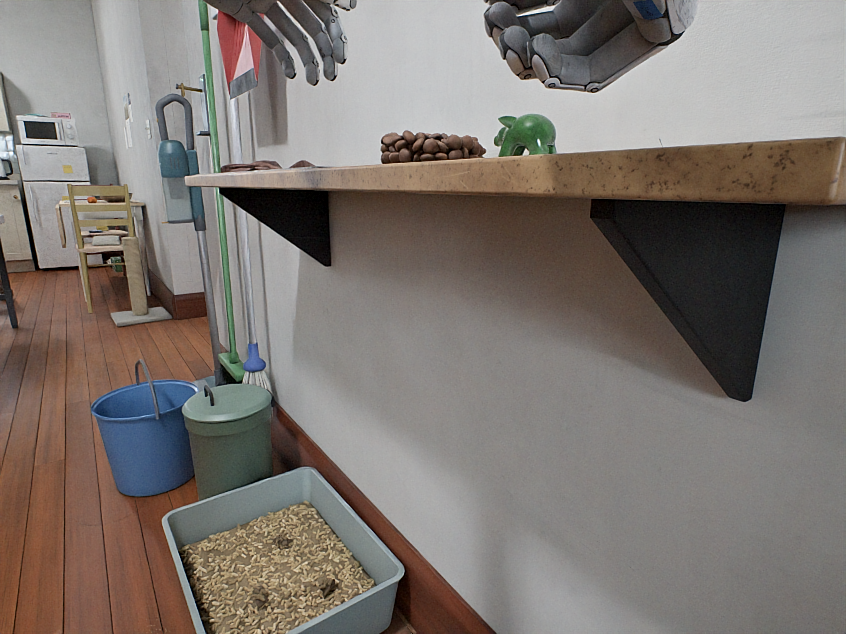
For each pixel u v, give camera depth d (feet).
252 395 4.421
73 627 3.375
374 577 3.586
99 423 4.594
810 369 1.339
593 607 2.099
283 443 5.324
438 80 2.454
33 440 5.822
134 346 9.197
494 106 2.166
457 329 2.610
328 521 4.188
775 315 1.389
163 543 4.167
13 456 5.479
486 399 2.493
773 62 1.311
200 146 6.868
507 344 2.310
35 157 16.034
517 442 2.347
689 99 1.497
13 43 16.740
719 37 1.407
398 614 3.489
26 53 16.974
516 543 2.457
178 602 3.581
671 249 1.047
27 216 17.483
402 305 3.034
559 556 2.223
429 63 2.493
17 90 17.035
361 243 3.361
